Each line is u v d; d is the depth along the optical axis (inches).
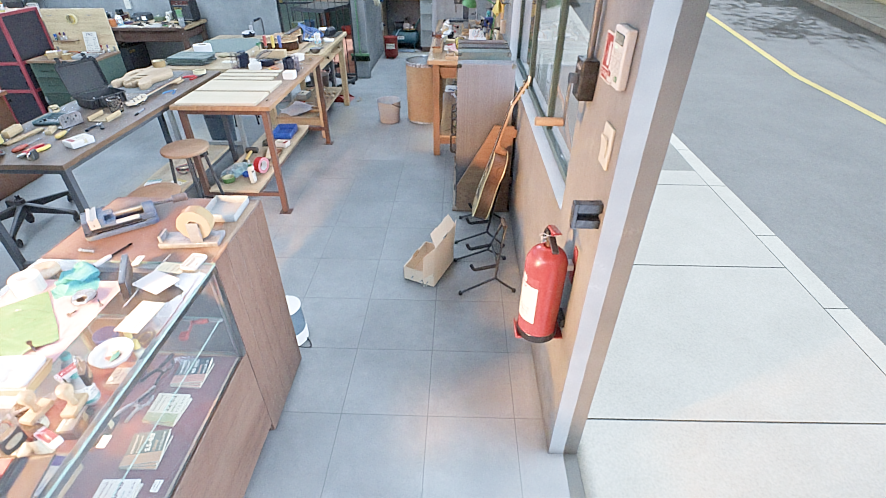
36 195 150.44
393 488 72.35
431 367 92.45
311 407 84.51
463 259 122.54
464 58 131.78
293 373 88.49
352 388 88.09
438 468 75.11
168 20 244.91
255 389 71.50
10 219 137.94
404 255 123.87
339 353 95.31
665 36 39.96
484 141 131.48
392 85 256.54
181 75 147.75
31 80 184.82
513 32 147.58
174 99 128.24
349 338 98.81
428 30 317.05
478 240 130.00
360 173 164.76
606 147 49.00
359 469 74.86
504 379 90.09
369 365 92.76
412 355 95.01
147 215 66.20
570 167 66.43
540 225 89.34
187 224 59.58
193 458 54.43
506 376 90.69
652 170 47.27
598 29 54.03
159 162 171.85
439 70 160.41
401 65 293.93
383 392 87.39
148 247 61.40
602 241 52.46
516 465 75.60
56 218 138.53
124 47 243.55
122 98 125.06
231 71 149.07
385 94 242.64
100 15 185.76
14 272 116.63
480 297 110.02
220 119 173.69
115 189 154.05
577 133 62.86
